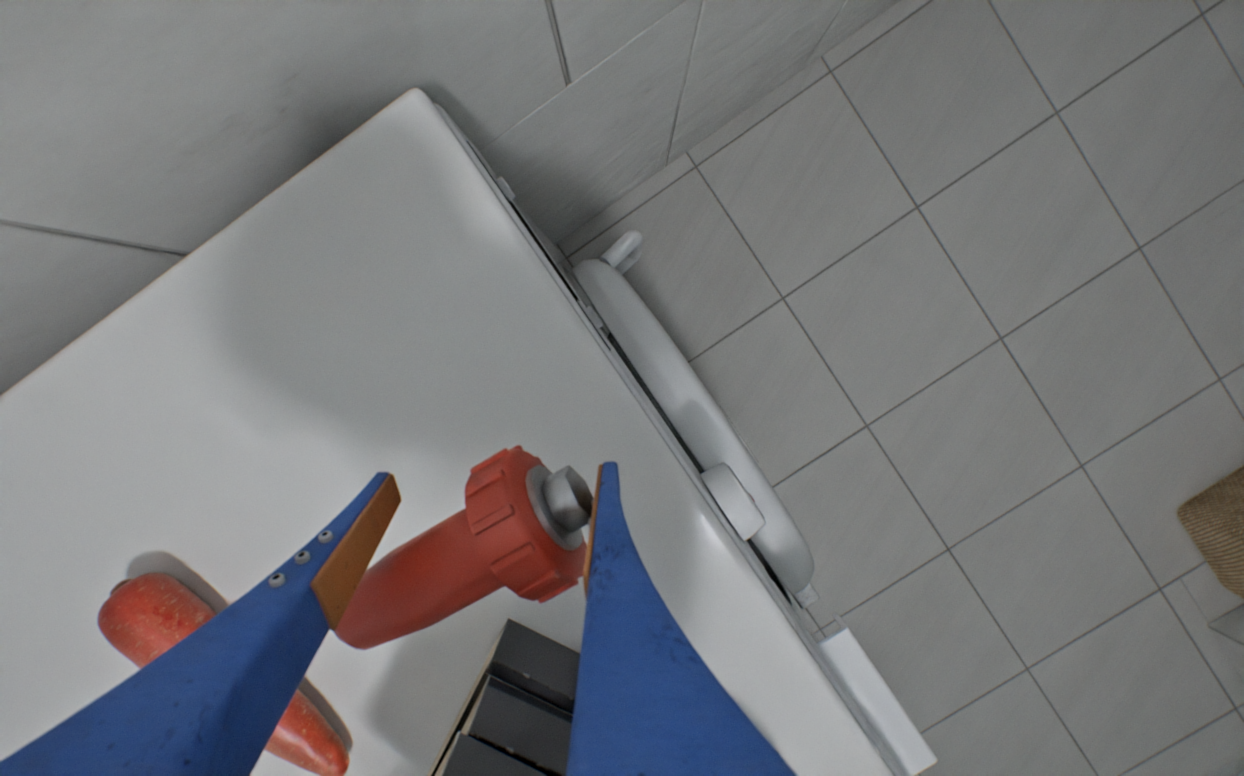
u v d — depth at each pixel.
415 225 0.316
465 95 0.447
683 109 0.851
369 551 0.140
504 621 0.336
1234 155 1.107
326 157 0.315
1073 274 1.134
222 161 0.346
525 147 0.614
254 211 0.318
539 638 0.329
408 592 0.139
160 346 0.326
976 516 1.181
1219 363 1.142
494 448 0.327
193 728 0.090
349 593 0.130
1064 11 1.091
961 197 1.126
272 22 0.280
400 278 0.319
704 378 1.170
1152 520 1.174
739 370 1.167
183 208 0.362
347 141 0.314
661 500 0.327
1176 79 1.097
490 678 0.287
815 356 1.161
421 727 0.343
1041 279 1.136
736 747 0.080
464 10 0.358
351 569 0.132
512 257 0.317
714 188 1.136
